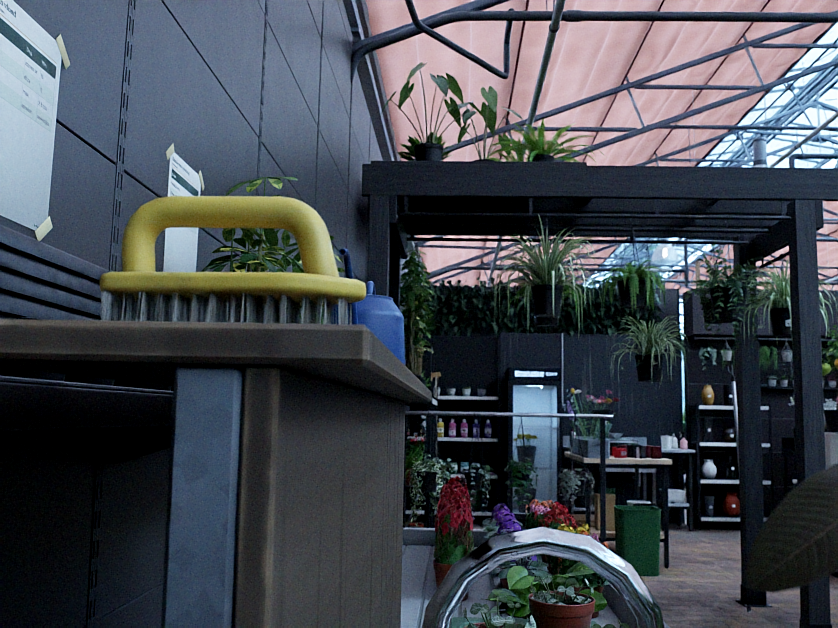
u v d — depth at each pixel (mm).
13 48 1107
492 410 9855
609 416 4937
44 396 615
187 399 407
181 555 398
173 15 1734
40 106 1184
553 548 613
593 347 9897
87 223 1346
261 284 463
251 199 494
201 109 1936
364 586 816
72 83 1284
